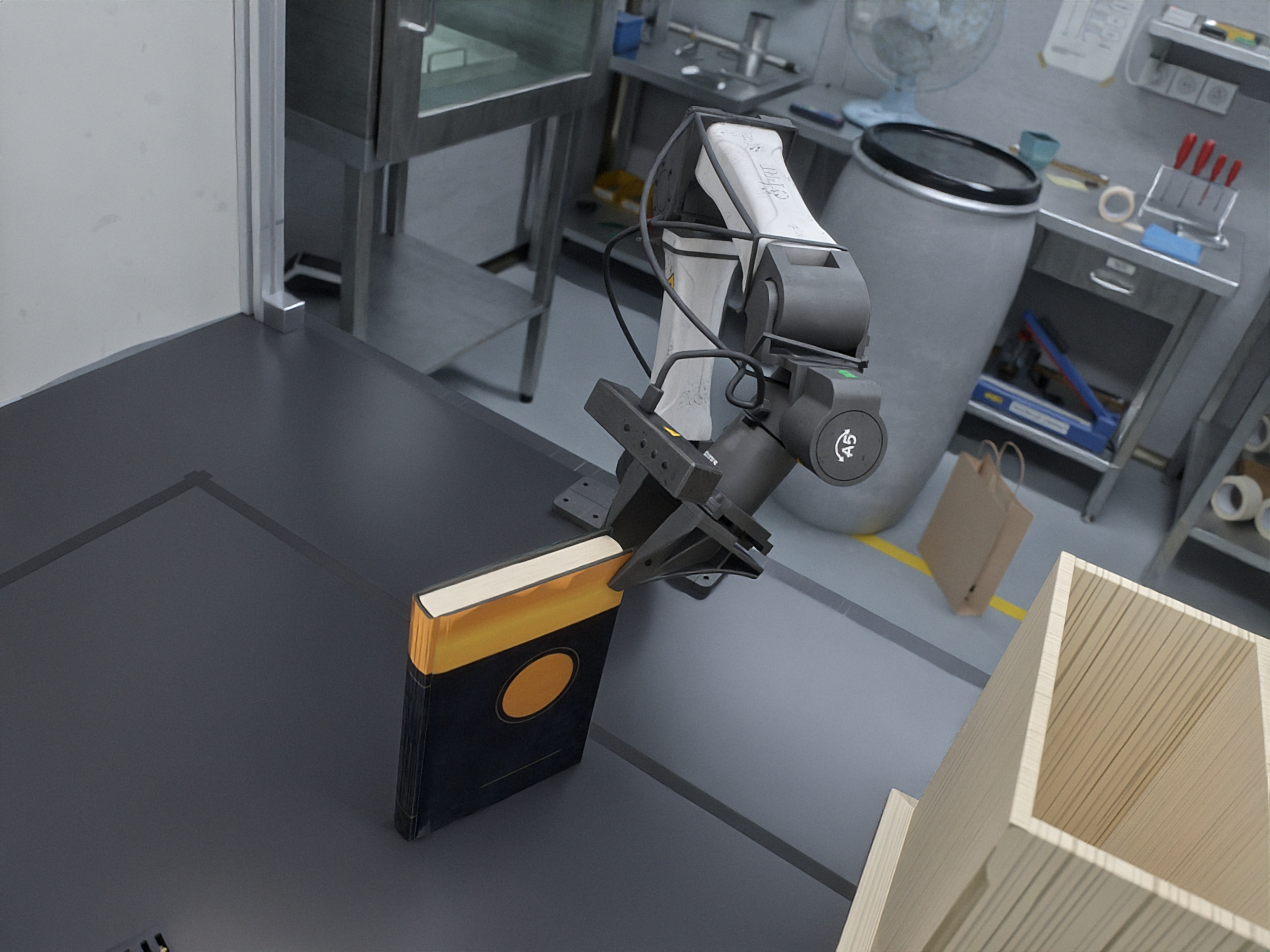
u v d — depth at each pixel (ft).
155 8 3.429
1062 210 8.794
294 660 2.922
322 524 3.406
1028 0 9.711
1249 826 1.800
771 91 10.187
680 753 2.914
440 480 3.713
